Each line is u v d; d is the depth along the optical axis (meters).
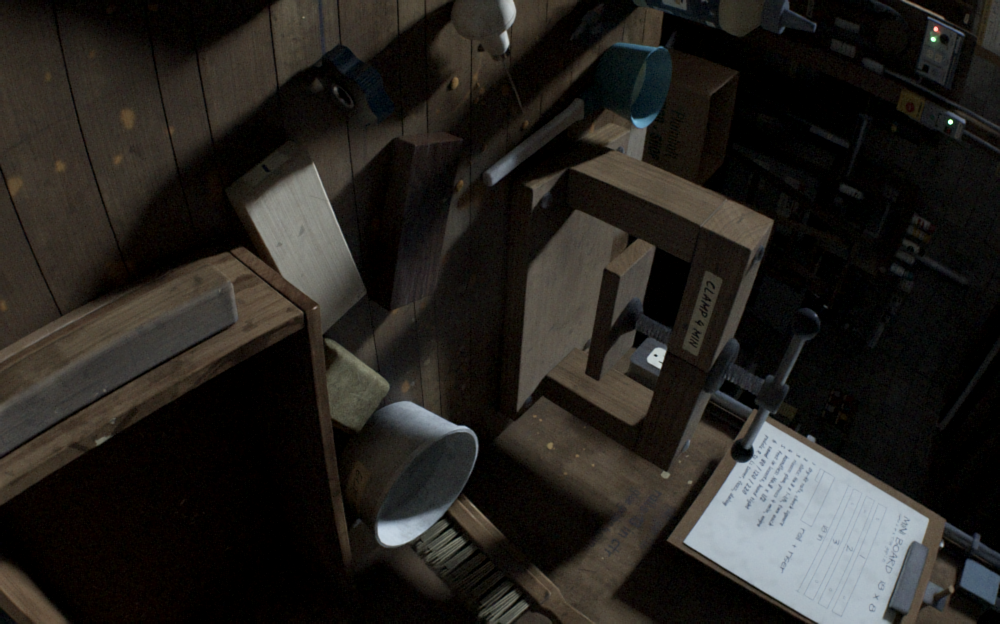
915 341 4.401
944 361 4.265
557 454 0.725
